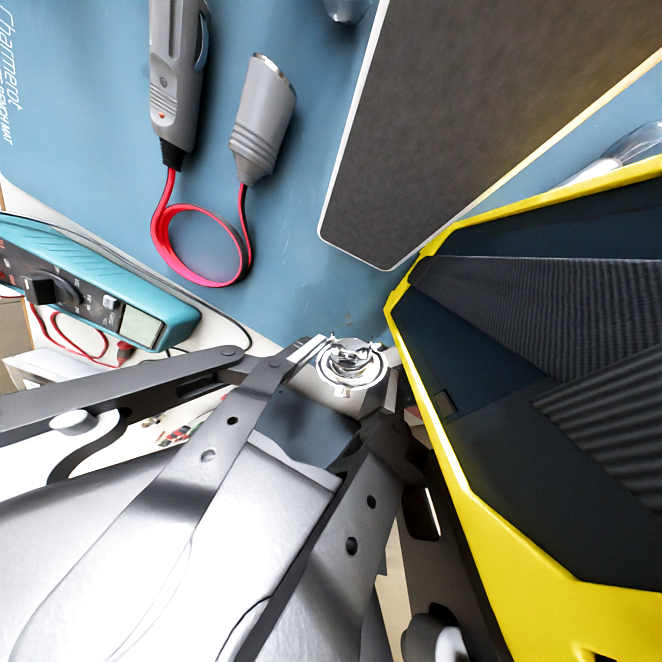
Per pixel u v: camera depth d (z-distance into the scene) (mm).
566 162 96
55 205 150
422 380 63
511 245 54
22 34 95
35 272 152
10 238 137
